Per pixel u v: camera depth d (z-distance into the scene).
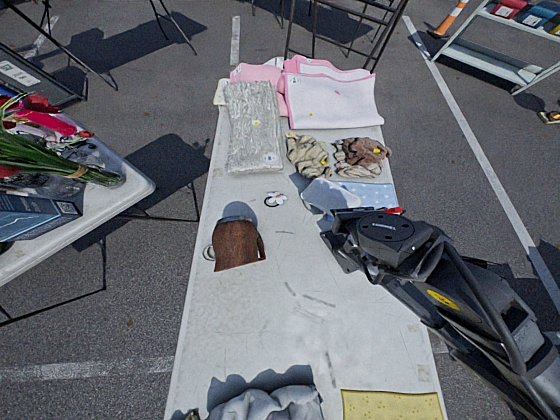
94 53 1.806
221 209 0.501
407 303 0.266
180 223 1.207
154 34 1.935
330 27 2.044
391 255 0.150
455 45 1.778
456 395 0.918
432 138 1.505
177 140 1.447
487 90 1.725
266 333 0.400
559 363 0.132
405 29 2.059
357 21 2.098
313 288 0.435
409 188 1.334
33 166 0.336
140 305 1.032
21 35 1.885
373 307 0.423
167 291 1.061
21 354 0.943
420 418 0.355
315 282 0.440
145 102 1.586
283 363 0.382
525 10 1.408
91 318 1.005
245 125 0.541
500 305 0.125
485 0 1.359
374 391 0.368
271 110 0.551
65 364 0.932
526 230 1.236
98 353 0.950
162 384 0.911
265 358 0.384
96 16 2.032
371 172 0.539
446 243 0.150
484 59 1.709
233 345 0.391
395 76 1.771
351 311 0.419
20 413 0.863
